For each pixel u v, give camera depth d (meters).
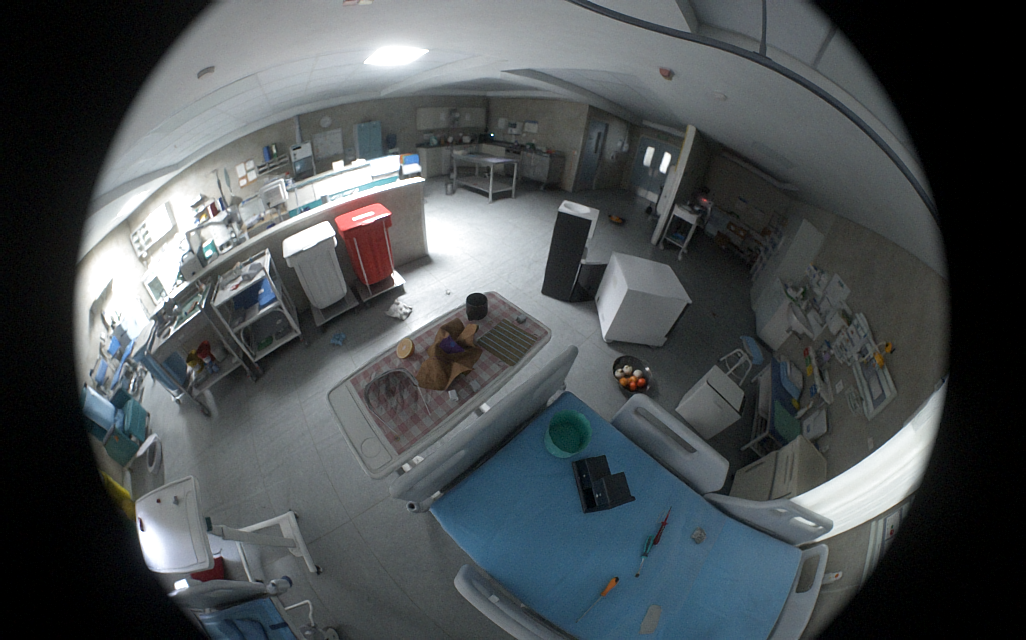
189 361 1.003
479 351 0.959
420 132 5.341
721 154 4.030
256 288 1.475
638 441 1.047
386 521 1.079
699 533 0.637
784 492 0.635
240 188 2.753
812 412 1.050
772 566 0.312
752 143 1.590
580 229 2.087
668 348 2.323
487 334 1.030
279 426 1.308
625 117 4.862
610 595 0.514
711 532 0.638
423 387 0.829
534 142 5.779
